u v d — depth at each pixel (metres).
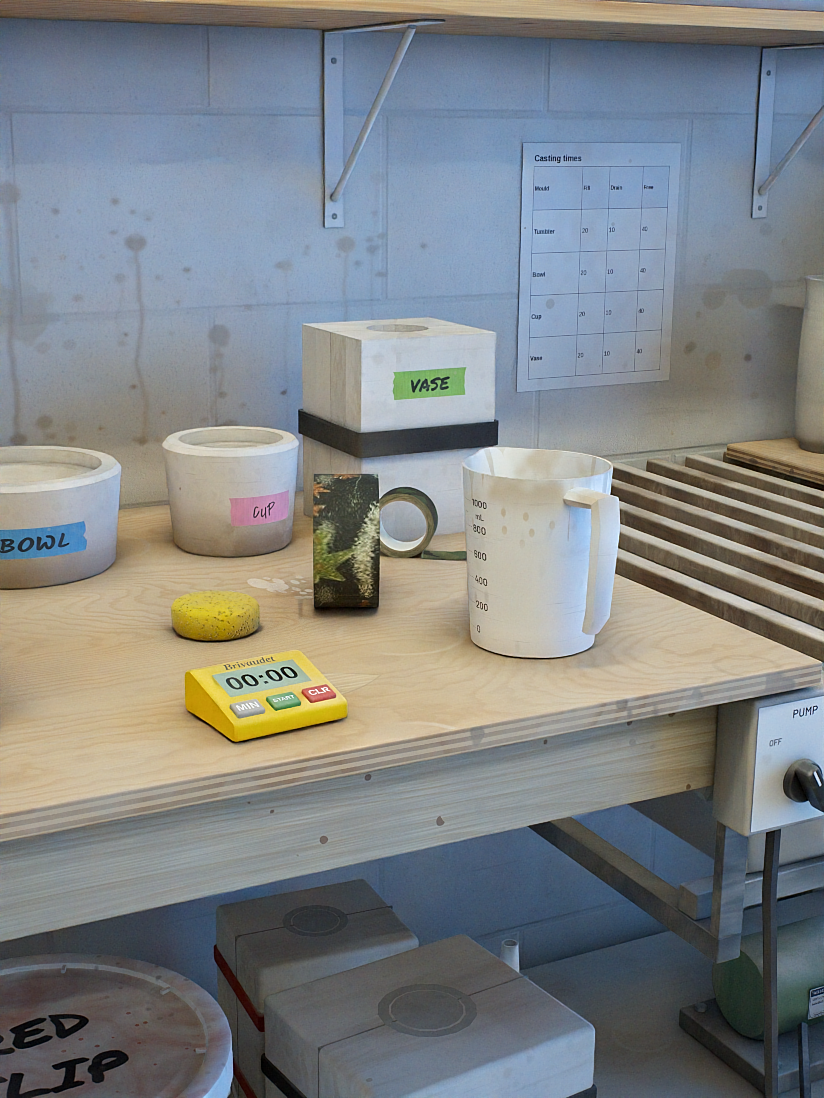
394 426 1.513
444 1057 1.326
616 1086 1.736
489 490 1.173
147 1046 1.300
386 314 1.747
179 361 1.650
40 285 1.566
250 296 1.670
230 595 1.268
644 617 1.306
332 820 1.091
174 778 0.977
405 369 1.504
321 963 1.562
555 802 1.177
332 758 1.022
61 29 1.520
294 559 1.471
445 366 1.524
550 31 1.632
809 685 1.201
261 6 1.328
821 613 1.336
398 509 1.536
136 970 1.406
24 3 1.309
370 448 1.501
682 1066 1.774
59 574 1.377
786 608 1.375
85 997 1.373
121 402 1.632
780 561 1.479
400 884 1.932
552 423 1.880
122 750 1.020
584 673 1.171
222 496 1.454
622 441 1.933
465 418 1.547
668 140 1.864
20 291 1.559
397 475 1.527
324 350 1.552
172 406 1.658
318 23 1.535
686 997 1.915
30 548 1.357
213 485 1.451
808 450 1.900
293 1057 1.381
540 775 1.165
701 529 1.659
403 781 1.110
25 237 1.549
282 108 1.639
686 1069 1.769
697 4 1.545
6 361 1.568
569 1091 1.373
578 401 1.890
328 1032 1.361
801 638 1.274
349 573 1.273
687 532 1.586
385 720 1.075
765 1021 1.339
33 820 0.936
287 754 1.016
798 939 1.777
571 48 1.777
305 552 1.496
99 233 1.581
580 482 1.163
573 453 1.254
